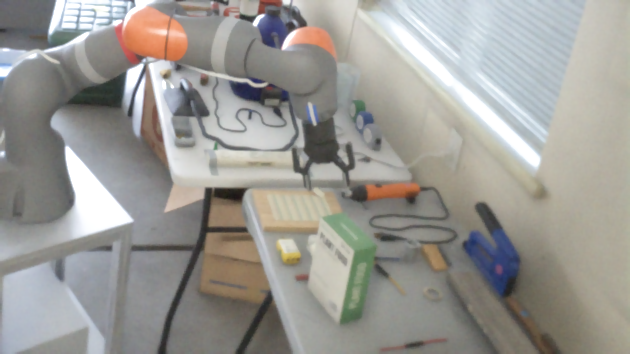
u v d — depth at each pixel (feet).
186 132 7.993
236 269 9.112
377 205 7.161
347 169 5.620
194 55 5.805
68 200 7.054
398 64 8.907
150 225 10.454
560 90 6.010
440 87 7.811
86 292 9.075
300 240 6.514
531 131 6.576
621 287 5.258
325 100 5.515
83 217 6.991
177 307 8.124
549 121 6.360
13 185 6.800
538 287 6.146
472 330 5.700
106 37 6.290
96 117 13.183
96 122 13.016
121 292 7.276
